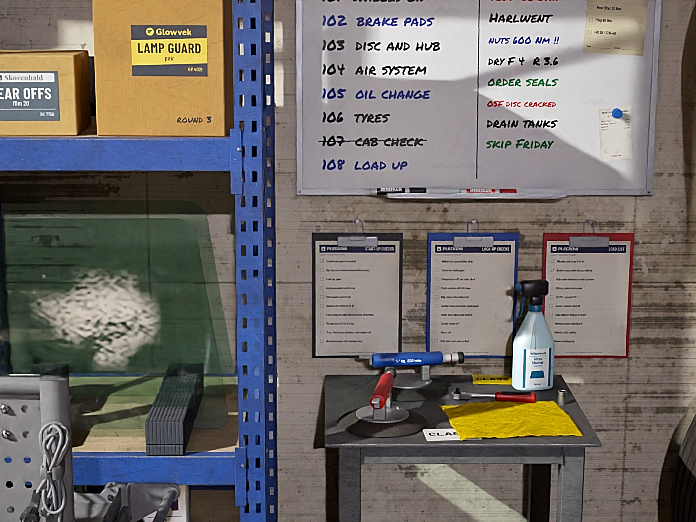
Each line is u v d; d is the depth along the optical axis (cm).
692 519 312.4
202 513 320.9
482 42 320.6
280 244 331.7
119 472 274.5
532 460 288.9
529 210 330.8
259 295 267.2
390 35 320.0
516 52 321.2
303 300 334.6
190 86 262.2
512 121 324.6
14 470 208.6
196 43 260.4
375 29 319.6
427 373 321.6
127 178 327.8
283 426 341.3
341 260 331.3
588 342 336.4
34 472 208.5
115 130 264.6
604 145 326.0
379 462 288.5
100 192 328.5
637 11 319.5
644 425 342.5
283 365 338.0
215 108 262.9
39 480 208.7
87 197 328.7
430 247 331.1
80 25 320.1
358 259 331.3
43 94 262.7
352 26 319.4
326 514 346.4
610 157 326.6
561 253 331.7
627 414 341.9
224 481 275.2
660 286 335.1
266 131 315.1
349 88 322.4
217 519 317.4
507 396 312.7
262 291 267.1
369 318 334.4
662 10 321.2
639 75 322.7
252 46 316.2
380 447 287.8
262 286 266.9
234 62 257.7
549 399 315.6
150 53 261.1
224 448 278.8
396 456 288.3
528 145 325.9
